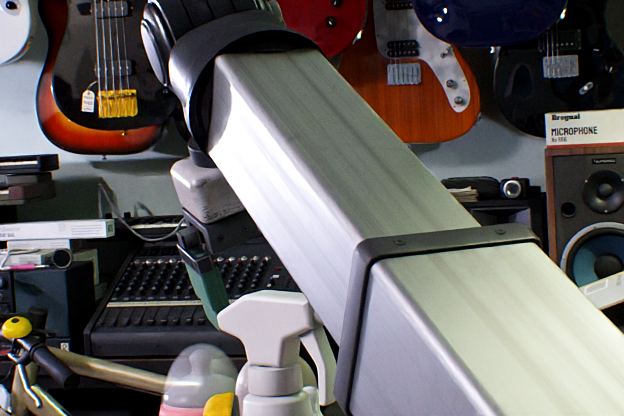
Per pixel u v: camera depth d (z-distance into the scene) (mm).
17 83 3571
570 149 3015
